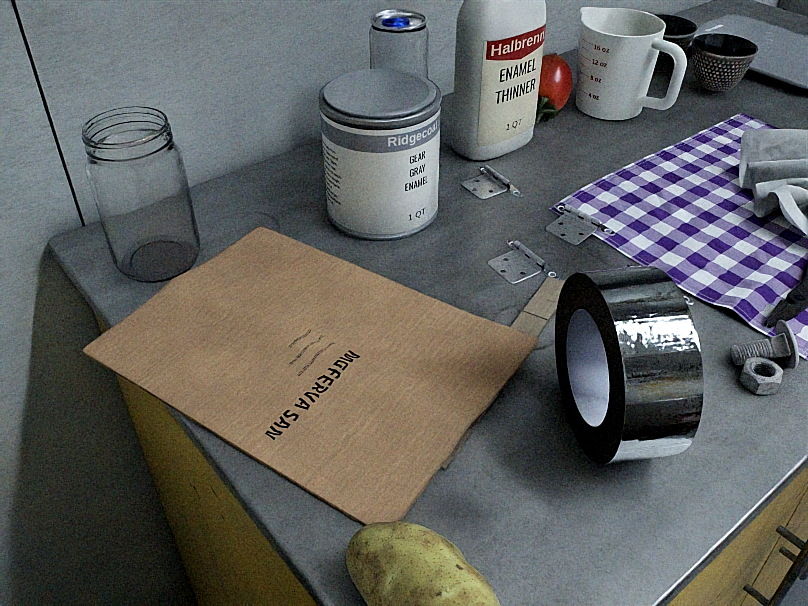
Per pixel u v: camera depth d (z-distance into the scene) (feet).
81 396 2.778
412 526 1.384
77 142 2.287
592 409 1.678
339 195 2.277
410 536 1.357
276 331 1.966
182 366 1.890
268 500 1.596
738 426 1.746
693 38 3.102
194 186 2.578
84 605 3.367
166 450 2.568
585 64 2.867
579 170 2.652
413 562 1.316
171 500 2.993
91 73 2.209
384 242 2.319
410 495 1.586
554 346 1.959
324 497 1.588
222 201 2.503
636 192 2.528
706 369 1.891
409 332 1.982
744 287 2.118
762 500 1.593
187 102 2.455
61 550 3.105
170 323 2.014
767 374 1.852
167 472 2.763
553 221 2.405
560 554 1.495
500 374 1.839
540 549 1.504
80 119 2.257
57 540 3.063
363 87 2.227
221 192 2.547
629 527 1.541
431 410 1.740
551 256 2.261
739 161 2.691
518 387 1.847
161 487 3.070
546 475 1.643
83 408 2.812
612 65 2.789
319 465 1.652
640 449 1.480
